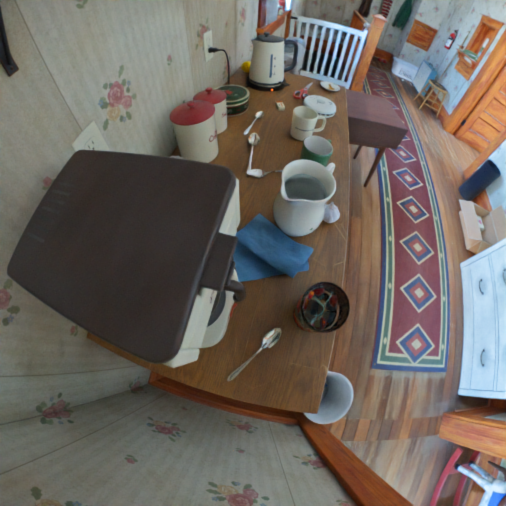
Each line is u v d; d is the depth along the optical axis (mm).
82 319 145
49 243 170
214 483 294
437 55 2158
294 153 658
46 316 299
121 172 207
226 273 176
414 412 947
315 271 508
